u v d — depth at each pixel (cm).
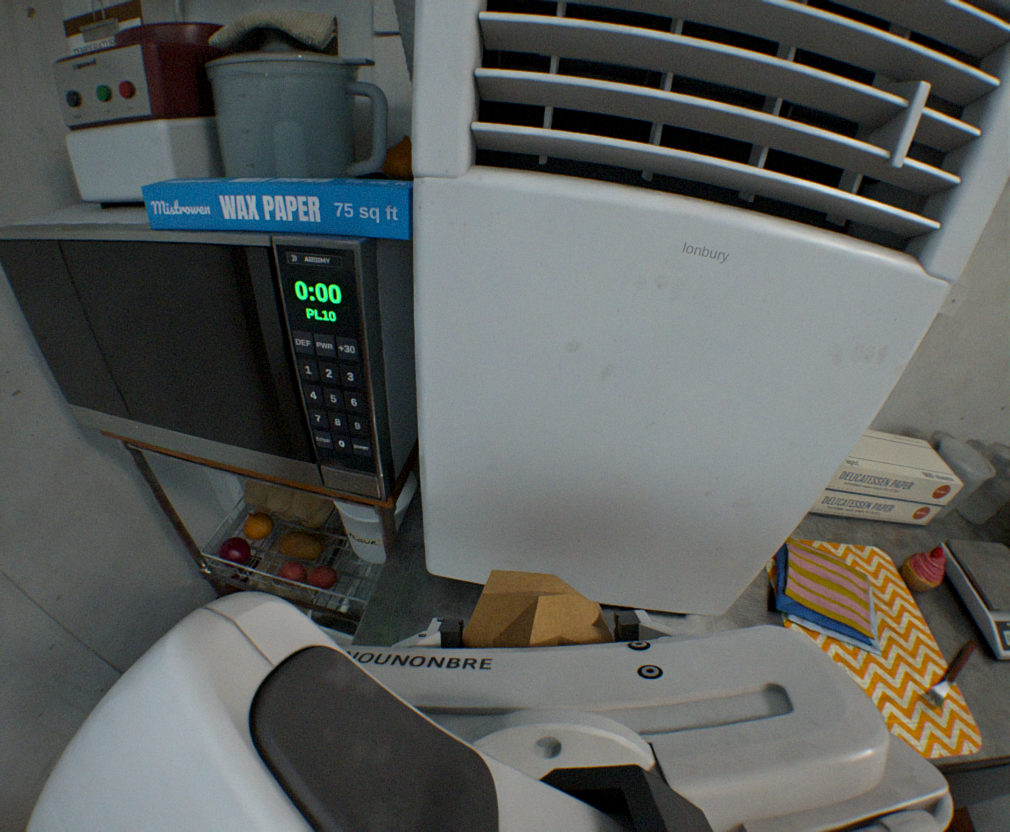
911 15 15.6
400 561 56.0
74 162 41.9
